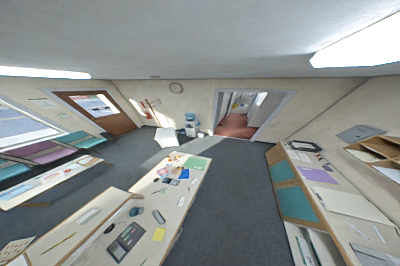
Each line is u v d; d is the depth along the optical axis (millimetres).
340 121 1372
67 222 600
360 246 591
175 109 2672
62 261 472
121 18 209
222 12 189
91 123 2393
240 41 310
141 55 464
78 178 1699
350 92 1390
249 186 1590
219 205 1332
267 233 1082
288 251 965
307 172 1150
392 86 1010
